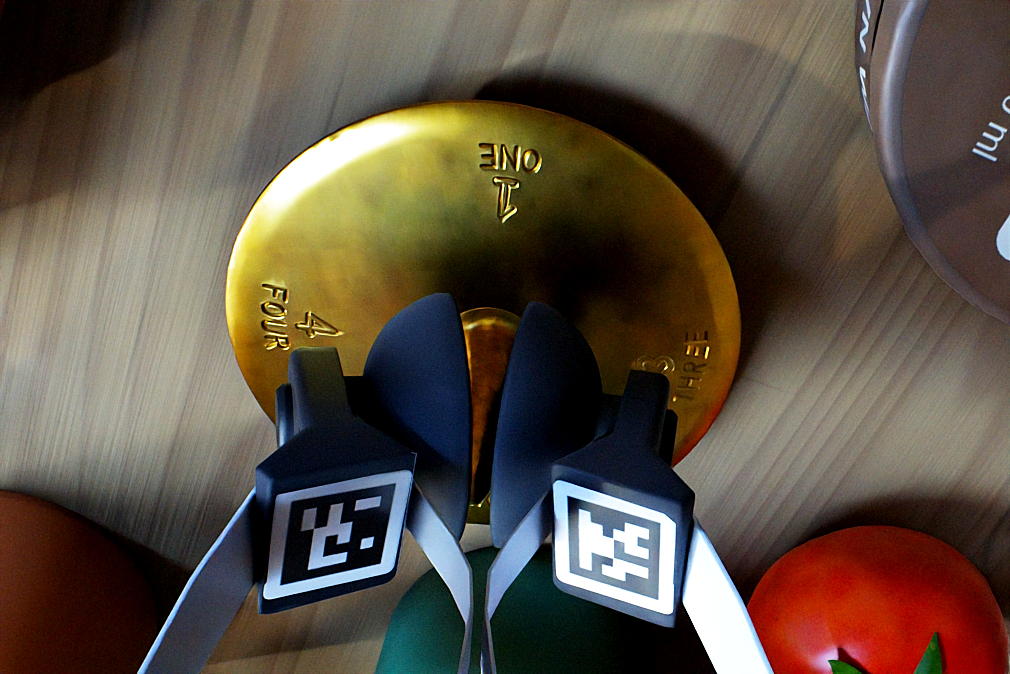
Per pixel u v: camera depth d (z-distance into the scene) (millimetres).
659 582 179
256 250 217
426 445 187
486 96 221
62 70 211
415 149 209
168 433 257
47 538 256
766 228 242
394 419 188
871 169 237
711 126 228
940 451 280
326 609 290
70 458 258
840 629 258
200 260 234
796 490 283
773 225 242
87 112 215
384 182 211
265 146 222
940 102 191
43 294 235
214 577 151
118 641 258
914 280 252
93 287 235
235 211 229
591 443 197
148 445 258
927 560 266
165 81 214
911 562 264
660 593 180
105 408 252
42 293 235
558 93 222
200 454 261
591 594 185
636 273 226
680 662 313
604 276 225
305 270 219
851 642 257
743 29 218
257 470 160
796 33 219
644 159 215
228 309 224
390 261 219
